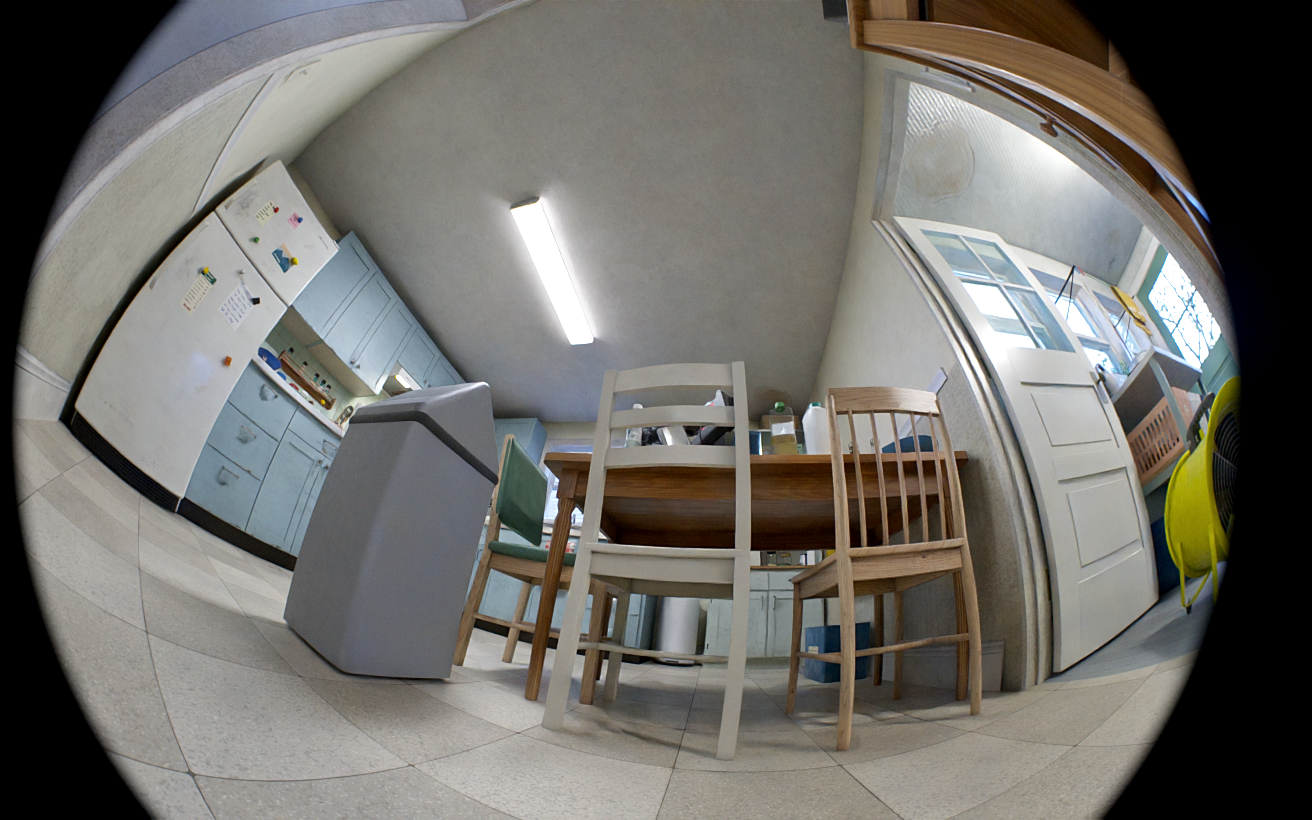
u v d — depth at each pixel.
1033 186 0.832
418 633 0.659
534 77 1.191
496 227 2.015
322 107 0.807
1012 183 0.920
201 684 0.119
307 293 1.602
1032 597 0.433
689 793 0.332
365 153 1.455
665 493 1.041
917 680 0.827
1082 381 0.577
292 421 1.386
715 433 1.174
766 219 1.759
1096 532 0.363
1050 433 0.584
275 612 0.564
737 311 2.388
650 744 0.556
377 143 1.413
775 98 1.154
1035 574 0.451
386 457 0.704
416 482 0.725
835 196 1.521
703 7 0.816
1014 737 0.169
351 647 0.477
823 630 1.411
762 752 0.490
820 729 0.588
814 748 0.468
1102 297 0.824
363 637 0.511
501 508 1.260
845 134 1.201
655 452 0.892
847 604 0.610
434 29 0.673
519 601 1.422
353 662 0.469
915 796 0.176
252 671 0.241
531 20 0.909
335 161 1.451
